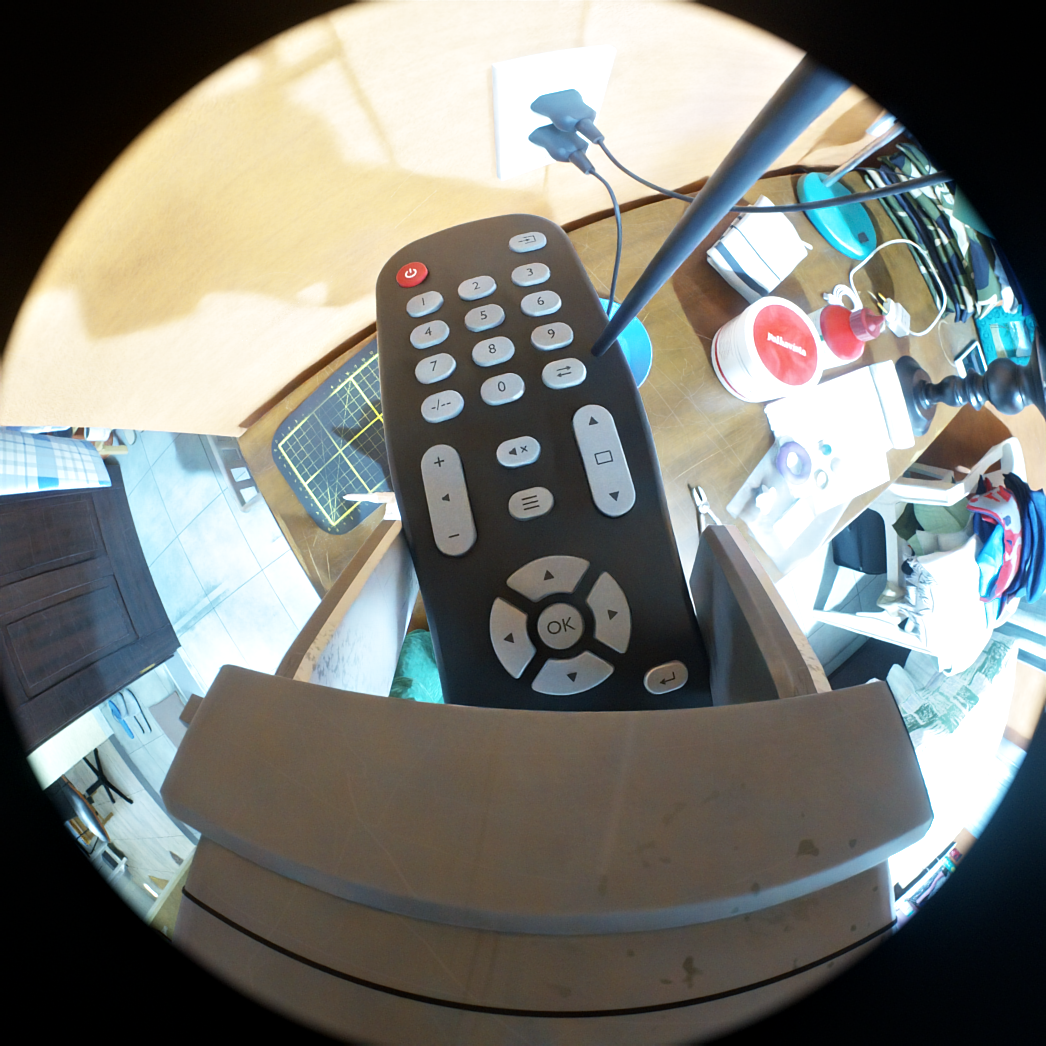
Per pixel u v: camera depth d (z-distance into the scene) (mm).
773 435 381
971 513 678
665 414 376
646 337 344
